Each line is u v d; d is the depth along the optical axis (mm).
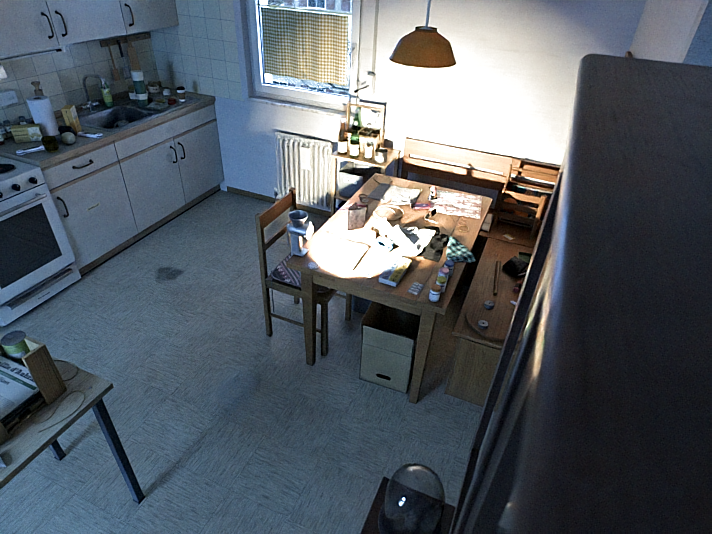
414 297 2047
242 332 2882
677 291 161
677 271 171
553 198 580
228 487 2070
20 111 3086
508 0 2736
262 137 3965
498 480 335
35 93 3032
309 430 2328
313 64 3509
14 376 1532
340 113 3548
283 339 2847
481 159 3248
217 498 2027
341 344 2833
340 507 2018
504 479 331
